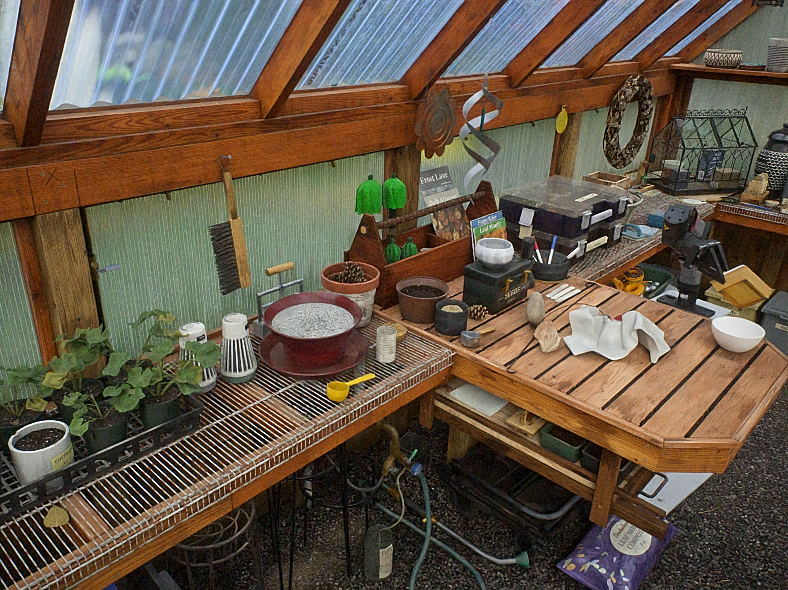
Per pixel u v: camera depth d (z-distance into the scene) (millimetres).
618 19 2799
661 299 2358
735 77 3559
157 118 1528
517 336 1923
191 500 1272
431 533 2274
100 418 1339
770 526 2367
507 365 1767
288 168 1883
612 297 2208
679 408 1605
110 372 1345
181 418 1407
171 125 1559
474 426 1948
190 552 2091
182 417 1408
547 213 2443
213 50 1532
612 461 1615
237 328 1592
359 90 1994
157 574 1544
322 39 1535
